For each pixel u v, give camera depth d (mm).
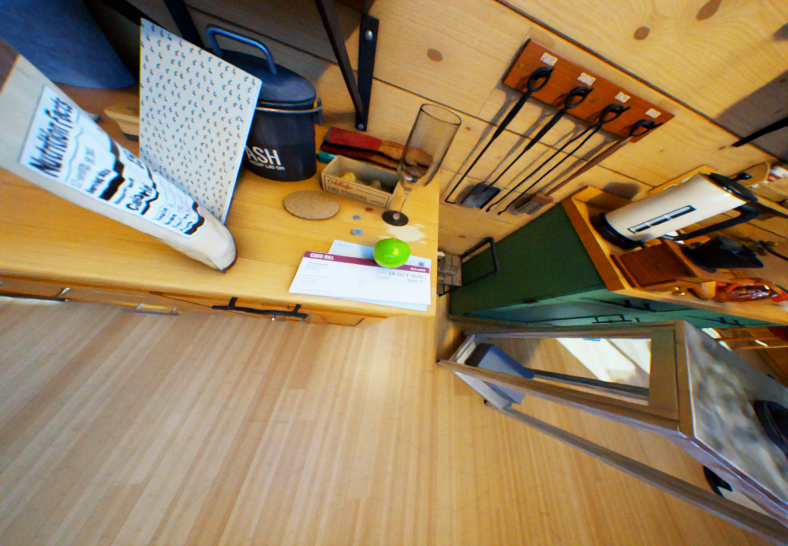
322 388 879
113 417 674
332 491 727
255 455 720
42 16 281
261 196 335
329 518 692
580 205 654
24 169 94
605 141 499
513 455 953
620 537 902
